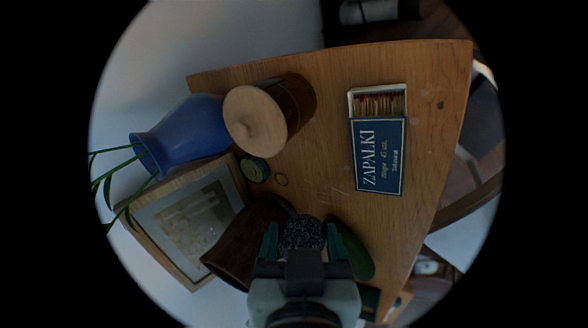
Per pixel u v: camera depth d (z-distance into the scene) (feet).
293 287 0.437
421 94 0.598
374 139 0.690
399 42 0.556
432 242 1.143
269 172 1.190
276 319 0.393
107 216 0.842
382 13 2.334
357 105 0.694
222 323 1.680
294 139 0.971
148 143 0.653
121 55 0.833
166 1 0.980
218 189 1.270
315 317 0.381
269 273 0.526
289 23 2.242
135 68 0.923
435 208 0.781
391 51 0.578
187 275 1.262
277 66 0.804
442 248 1.126
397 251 1.034
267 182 1.288
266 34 1.893
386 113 0.680
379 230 1.015
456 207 1.059
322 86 0.755
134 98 0.947
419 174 0.743
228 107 0.632
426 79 0.568
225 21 1.423
